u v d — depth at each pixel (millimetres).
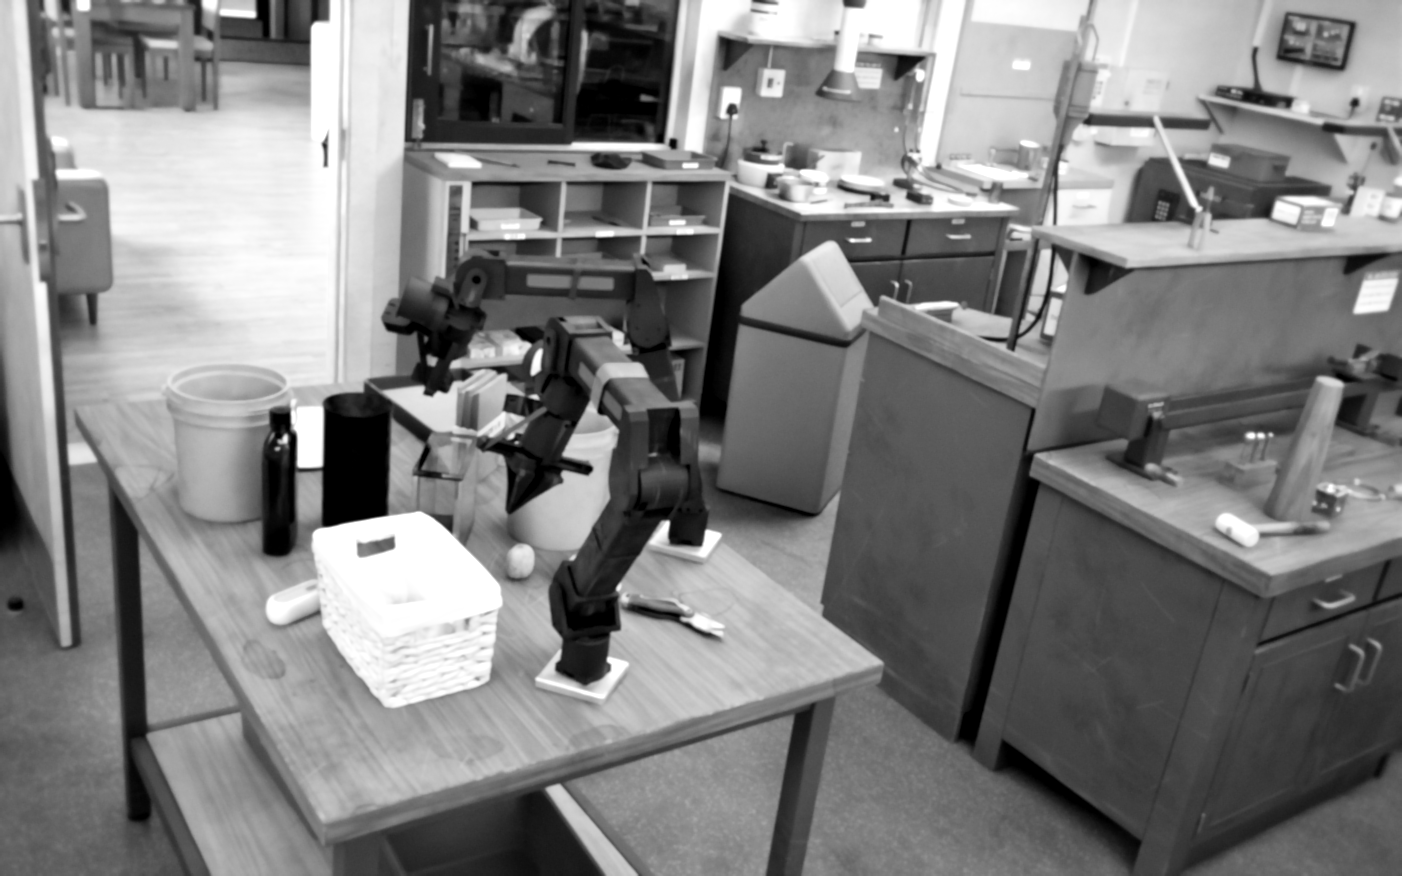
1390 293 3520
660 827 2775
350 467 1915
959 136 5592
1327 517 2723
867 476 3337
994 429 2963
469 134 4383
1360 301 3444
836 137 5209
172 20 9223
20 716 2842
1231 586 2525
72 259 4972
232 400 2033
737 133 4927
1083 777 2889
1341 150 6059
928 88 5387
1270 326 3240
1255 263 3092
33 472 3097
